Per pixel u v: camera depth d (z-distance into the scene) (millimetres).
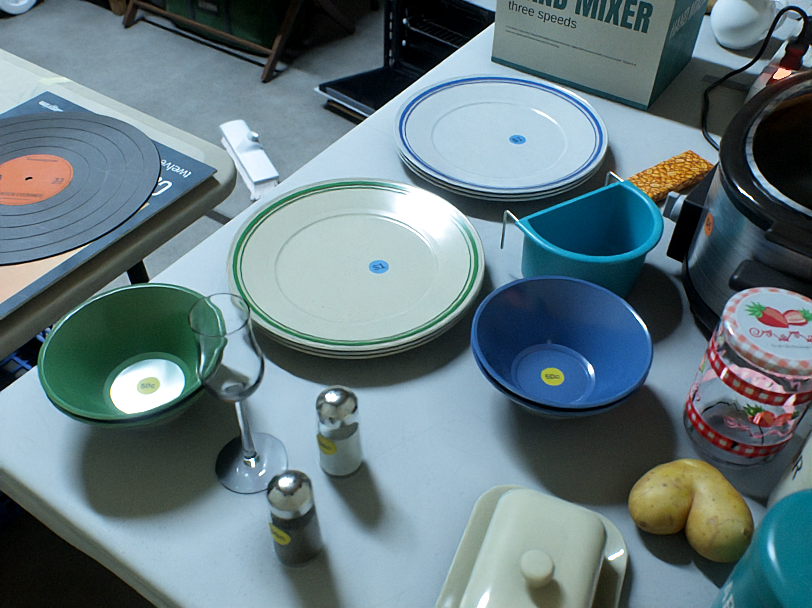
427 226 856
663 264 845
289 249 835
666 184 922
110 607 1332
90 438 682
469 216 901
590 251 855
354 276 806
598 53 1050
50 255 840
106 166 954
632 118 1050
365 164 972
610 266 746
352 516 631
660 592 588
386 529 623
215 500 640
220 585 590
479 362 663
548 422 697
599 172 963
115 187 925
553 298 728
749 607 479
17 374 1688
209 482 652
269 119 2403
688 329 778
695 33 1113
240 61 2654
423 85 1107
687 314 793
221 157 995
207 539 616
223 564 602
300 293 788
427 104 1024
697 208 768
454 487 650
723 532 579
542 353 731
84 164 957
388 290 792
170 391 696
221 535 618
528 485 652
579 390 700
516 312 722
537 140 983
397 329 742
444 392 720
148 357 723
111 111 1053
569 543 549
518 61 1128
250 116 2414
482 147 972
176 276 827
